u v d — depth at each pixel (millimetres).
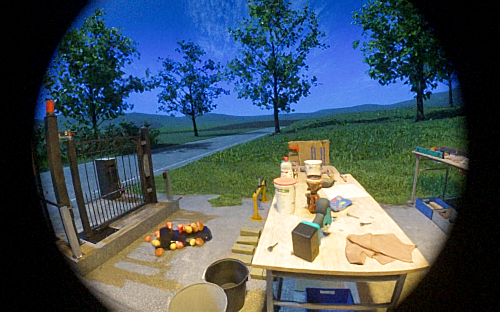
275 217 953
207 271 1270
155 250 1826
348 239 704
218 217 2637
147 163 2695
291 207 964
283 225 871
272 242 746
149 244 2013
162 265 1672
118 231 1971
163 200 2911
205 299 1010
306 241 596
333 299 1168
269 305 719
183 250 1911
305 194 1196
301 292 1315
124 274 1519
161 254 1806
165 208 2647
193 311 988
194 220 2576
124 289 1338
